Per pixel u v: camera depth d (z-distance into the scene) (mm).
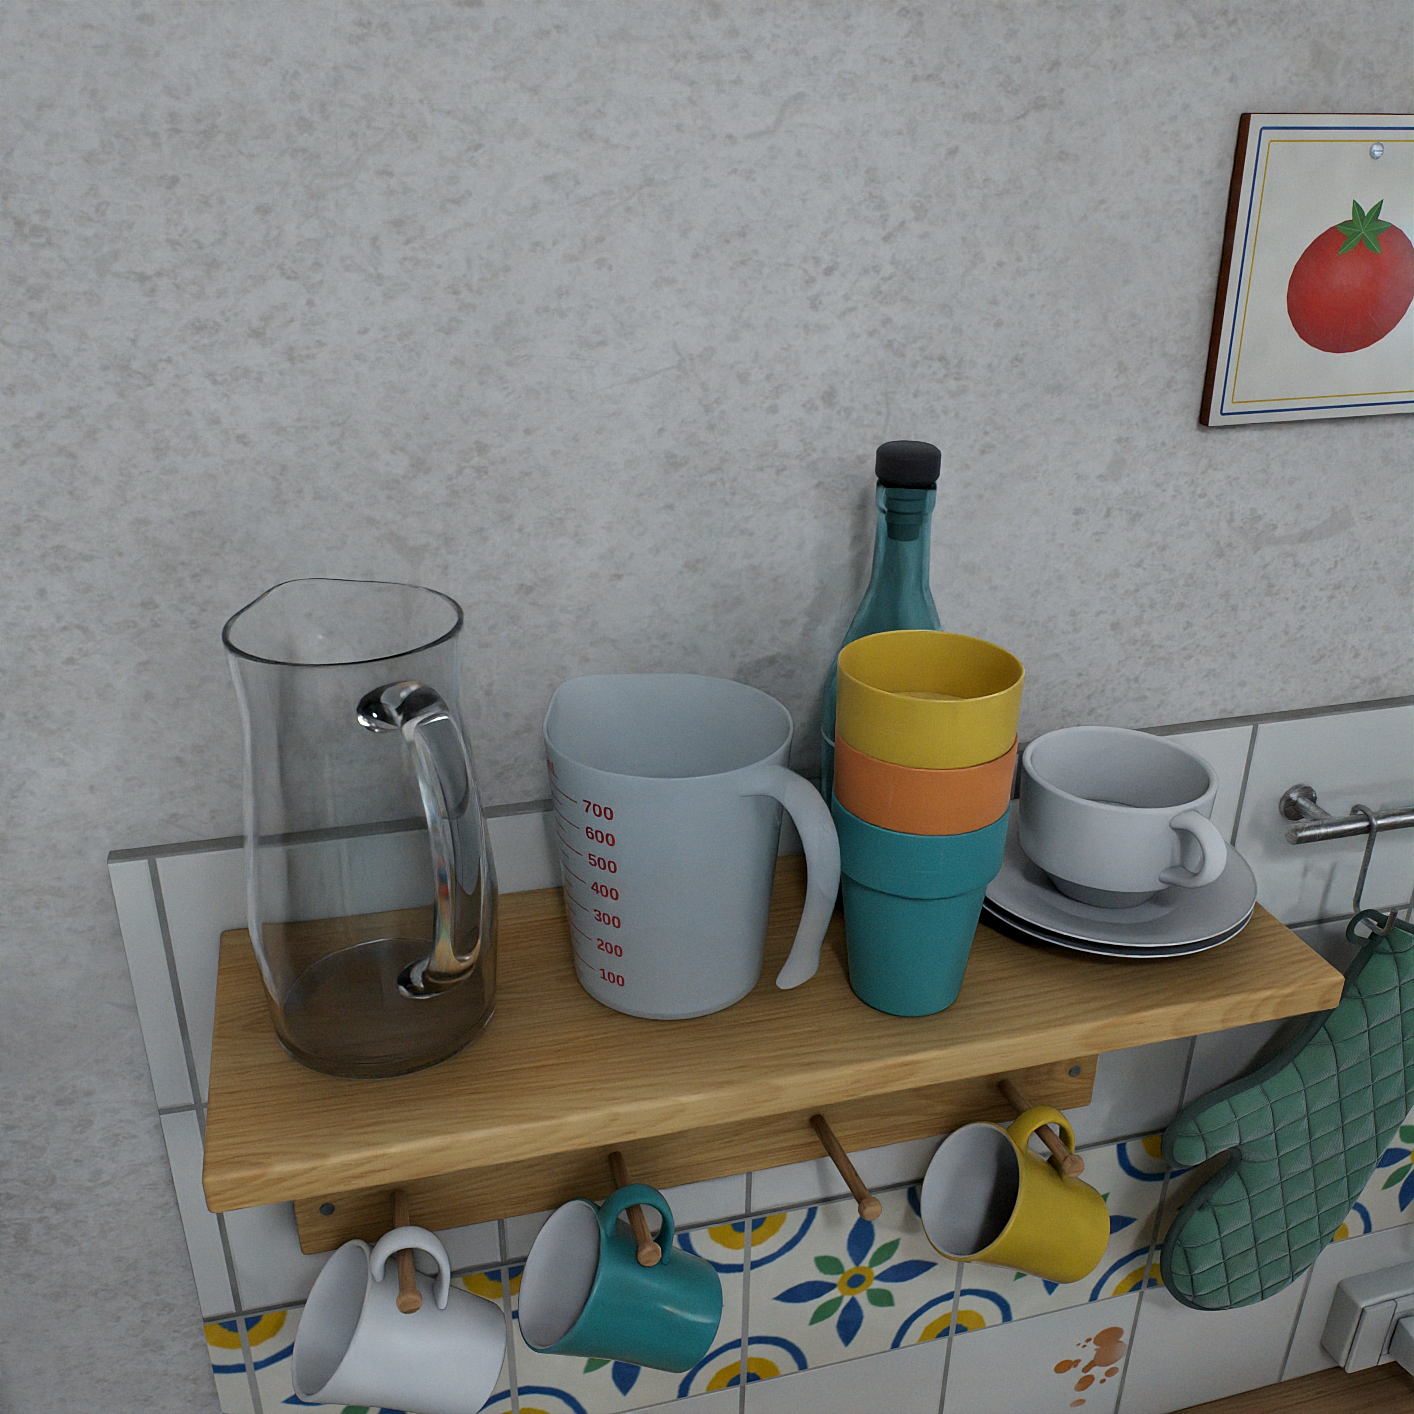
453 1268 790
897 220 620
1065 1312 958
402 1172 532
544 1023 598
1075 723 762
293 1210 743
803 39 577
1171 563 736
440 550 626
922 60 594
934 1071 586
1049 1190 774
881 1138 815
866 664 590
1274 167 648
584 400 616
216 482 587
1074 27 605
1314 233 668
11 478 564
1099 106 623
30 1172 701
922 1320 917
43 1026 669
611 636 666
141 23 511
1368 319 696
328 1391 666
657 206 590
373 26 533
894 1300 901
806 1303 879
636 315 606
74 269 539
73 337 549
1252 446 720
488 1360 709
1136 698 766
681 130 579
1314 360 697
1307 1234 882
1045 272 649
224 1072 566
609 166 578
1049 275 650
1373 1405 1050
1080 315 663
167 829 645
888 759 542
